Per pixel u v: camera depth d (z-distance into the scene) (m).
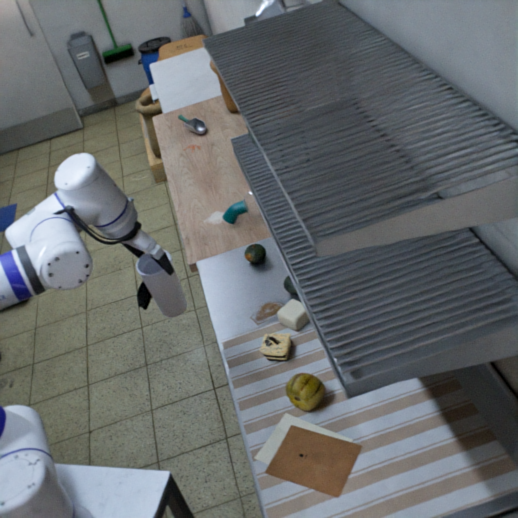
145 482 1.744
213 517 2.525
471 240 1.383
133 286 3.837
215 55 1.703
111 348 3.448
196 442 2.829
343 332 1.246
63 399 3.231
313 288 1.369
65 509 1.548
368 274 1.452
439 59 1.325
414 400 1.616
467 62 1.208
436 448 1.497
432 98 1.236
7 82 5.567
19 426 1.617
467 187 1.380
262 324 1.964
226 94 3.188
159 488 1.719
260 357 1.857
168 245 4.092
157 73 4.063
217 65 1.651
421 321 1.303
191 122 3.217
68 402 3.206
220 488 2.619
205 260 2.292
